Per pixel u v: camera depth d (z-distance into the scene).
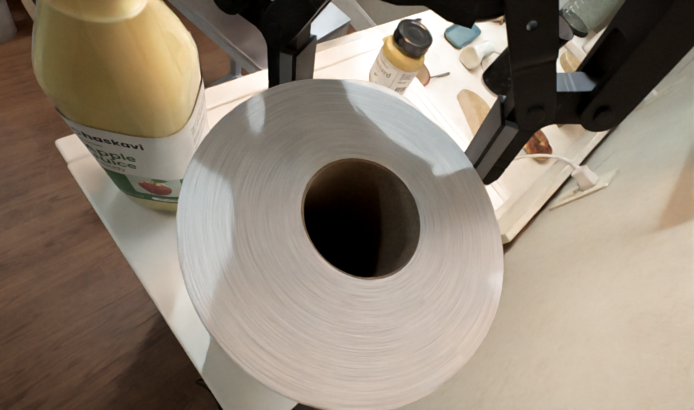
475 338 0.098
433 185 0.115
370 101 0.121
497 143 0.115
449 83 0.829
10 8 1.435
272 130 0.102
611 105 0.094
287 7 0.100
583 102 0.099
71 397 1.027
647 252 0.309
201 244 0.083
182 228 0.083
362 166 0.113
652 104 0.845
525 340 0.317
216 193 0.089
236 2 0.104
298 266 0.088
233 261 0.084
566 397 0.226
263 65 0.761
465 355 0.095
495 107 0.123
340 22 0.909
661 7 0.077
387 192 0.121
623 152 0.645
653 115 0.740
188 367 1.159
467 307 0.101
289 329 0.082
